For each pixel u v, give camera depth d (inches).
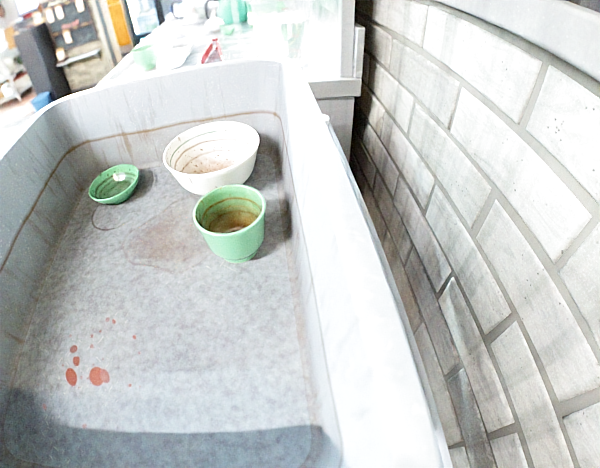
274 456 7.50
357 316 5.26
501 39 9.38
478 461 12.75
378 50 21.85
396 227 24.27
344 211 6.94
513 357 10.96
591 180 6.76
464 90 12.67
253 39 31.73
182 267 12.20
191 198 15.02
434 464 3.46
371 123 26.47
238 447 7.69
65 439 7.44
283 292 11.26
